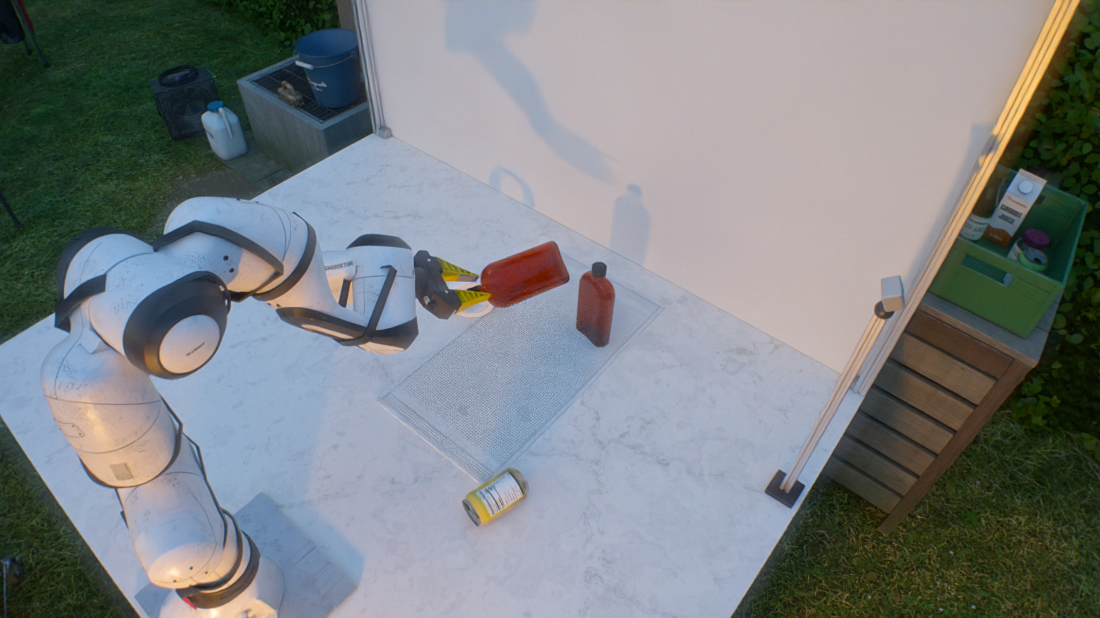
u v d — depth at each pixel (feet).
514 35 5.129
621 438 4.501
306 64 9.116
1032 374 7.040
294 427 4.515
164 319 2.101
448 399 4.690
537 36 4.987
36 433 4.411
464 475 4.291
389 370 4.870
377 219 6.059
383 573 3.832
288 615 3.613
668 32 4.258
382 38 6.203
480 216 6.106
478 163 6.330
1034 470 7.145
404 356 4.963
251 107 10.505
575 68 4.928
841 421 4.607
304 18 12.814
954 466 7.195
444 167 6.631
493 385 4.780
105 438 2.295
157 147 11.334
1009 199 5.216
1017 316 4.698
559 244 5.855
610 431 4.538
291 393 4.710
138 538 2.636
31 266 9.256
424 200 6.260
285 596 3.687
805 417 4.629
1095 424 6.752
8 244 9.588
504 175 6.179
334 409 4.624
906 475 6.045
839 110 3.810
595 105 5.006
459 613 3.683
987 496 6.946
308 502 4.133
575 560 3.909
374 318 3.171
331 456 4.366
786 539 6.638
